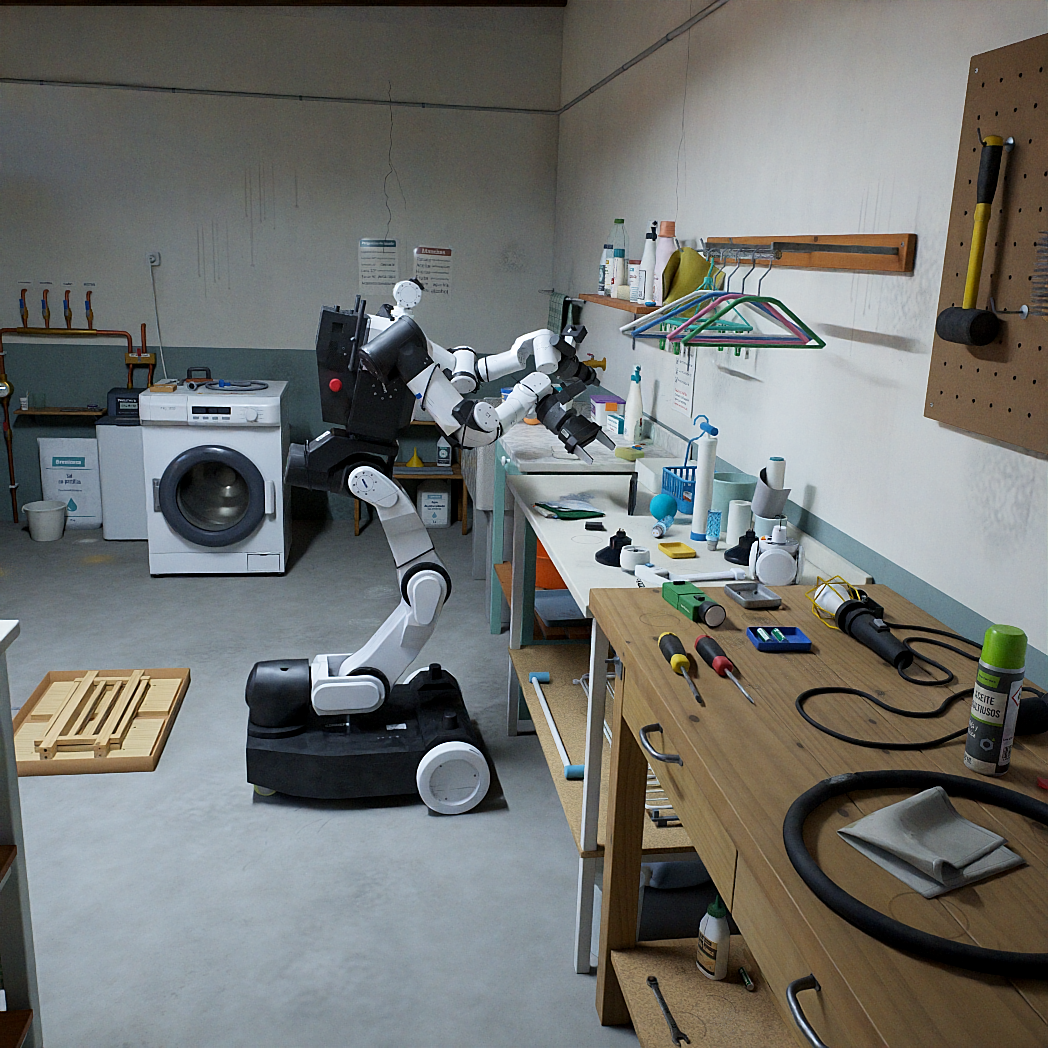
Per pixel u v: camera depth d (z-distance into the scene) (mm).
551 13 5354
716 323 3036
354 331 2651
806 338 2142
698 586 2150
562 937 2359
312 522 5771
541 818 2850
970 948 930
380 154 5399
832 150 2278
